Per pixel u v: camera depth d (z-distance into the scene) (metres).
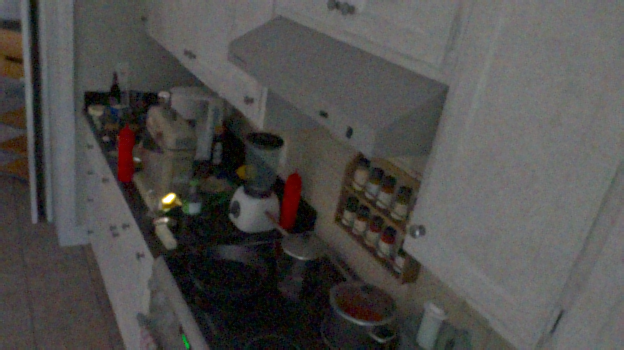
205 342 1.444
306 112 1.208
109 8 2.803
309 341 1.514
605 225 0.784
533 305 0.878
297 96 1.239
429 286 1.547
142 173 2.246
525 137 0.869
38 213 3.554
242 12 1.794
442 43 1.019
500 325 0.964
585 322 0.801
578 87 0.786
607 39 0.747
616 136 0.741
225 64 1.947
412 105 1.025
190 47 2.260
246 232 2.016
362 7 1.225
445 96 1.042
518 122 0.879
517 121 0.880
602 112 0.756
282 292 1.705
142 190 2.115
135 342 2.218
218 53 2.001
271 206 2.010
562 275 0.834
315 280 1.800
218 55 2.003
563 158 0.818
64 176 3.069
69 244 3.269
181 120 2.051
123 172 2.206
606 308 0.771
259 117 1.772
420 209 1.108
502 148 0.910
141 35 2.947
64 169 3.051
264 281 1.743
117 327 2.704
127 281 2.274
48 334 2.578
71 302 2.814
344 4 1.231
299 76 1.260
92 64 2.885
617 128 0.739
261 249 1.921
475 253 0.982
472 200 0.976
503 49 0.899
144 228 1.920
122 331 2.451
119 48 2.919
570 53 0.792
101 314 2.771
